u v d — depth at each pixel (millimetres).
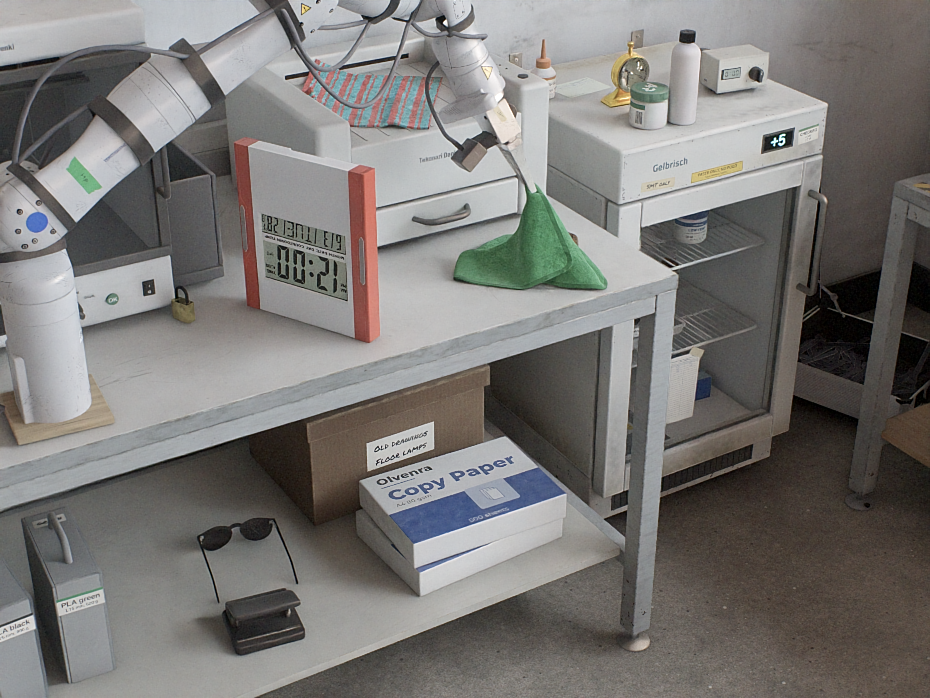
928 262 3736
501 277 2250
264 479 2731
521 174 2206
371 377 2037
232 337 2087
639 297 2250
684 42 2528
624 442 2787
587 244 2366
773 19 3187
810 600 2744
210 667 2275
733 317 2999
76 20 1892
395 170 2278
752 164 2659
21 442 1833
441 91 2450
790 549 2883
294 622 2346
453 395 2640
